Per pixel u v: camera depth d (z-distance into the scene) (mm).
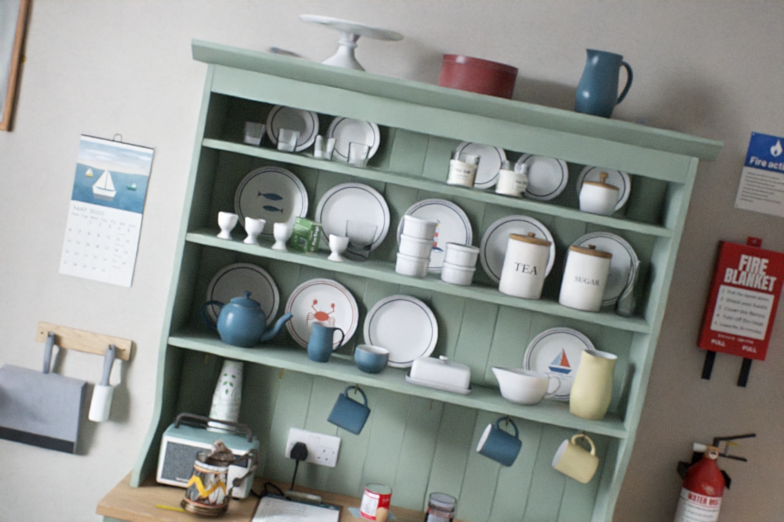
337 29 2813
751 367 3012
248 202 3010
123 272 3102
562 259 2980
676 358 3024
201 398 3093
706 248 2986
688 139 2658
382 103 2744
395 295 3005
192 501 2721
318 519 2857
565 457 2813
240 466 2861
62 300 3128
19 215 3110
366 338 3013
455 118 2736
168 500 2798
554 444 3037
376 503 2927
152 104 3049
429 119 2740
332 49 2998
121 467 3170
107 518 2708
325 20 2718
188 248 2875
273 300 3028
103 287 3115
